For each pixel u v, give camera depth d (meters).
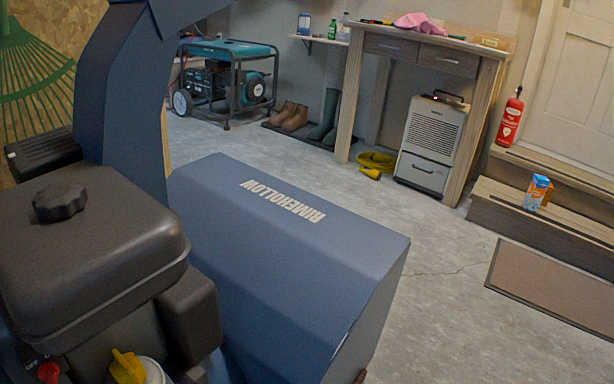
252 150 2.285
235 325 0.612
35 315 0.214
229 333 0.611
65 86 0.723
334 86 2.632
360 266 0.624
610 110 1.669
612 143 1.717
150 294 0.320
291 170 2.089
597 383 0.907
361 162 2.244
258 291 0.621
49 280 0.232
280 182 0.866
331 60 2.556
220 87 2.490
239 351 0.599
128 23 0.376
